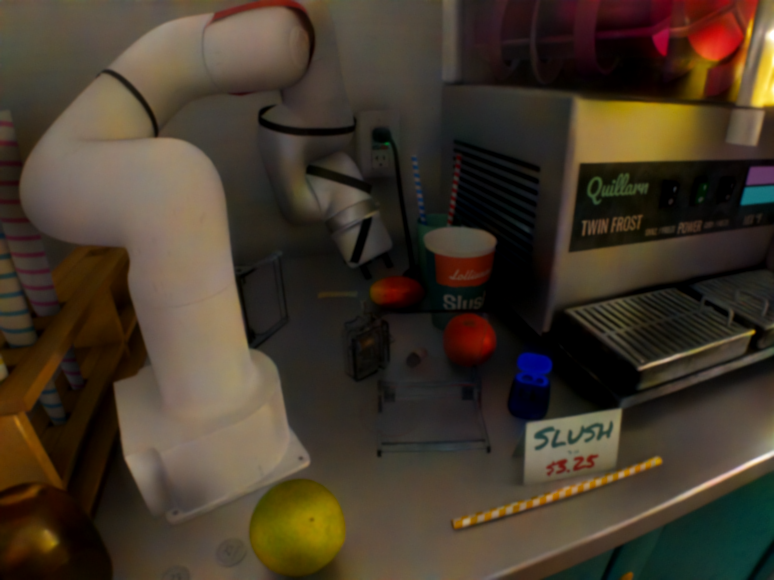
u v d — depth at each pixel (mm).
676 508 338
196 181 276
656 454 380
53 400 357
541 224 498
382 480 369
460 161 653
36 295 362
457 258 518
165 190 265
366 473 376
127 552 297
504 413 443
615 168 454
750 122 331
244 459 344
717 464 362
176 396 327
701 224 532
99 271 462
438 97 826
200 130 726
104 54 633
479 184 633
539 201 495
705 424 409
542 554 300
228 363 335
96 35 618
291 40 380
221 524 325
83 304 390
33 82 615
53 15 589
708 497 353
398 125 784
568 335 498
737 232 564
